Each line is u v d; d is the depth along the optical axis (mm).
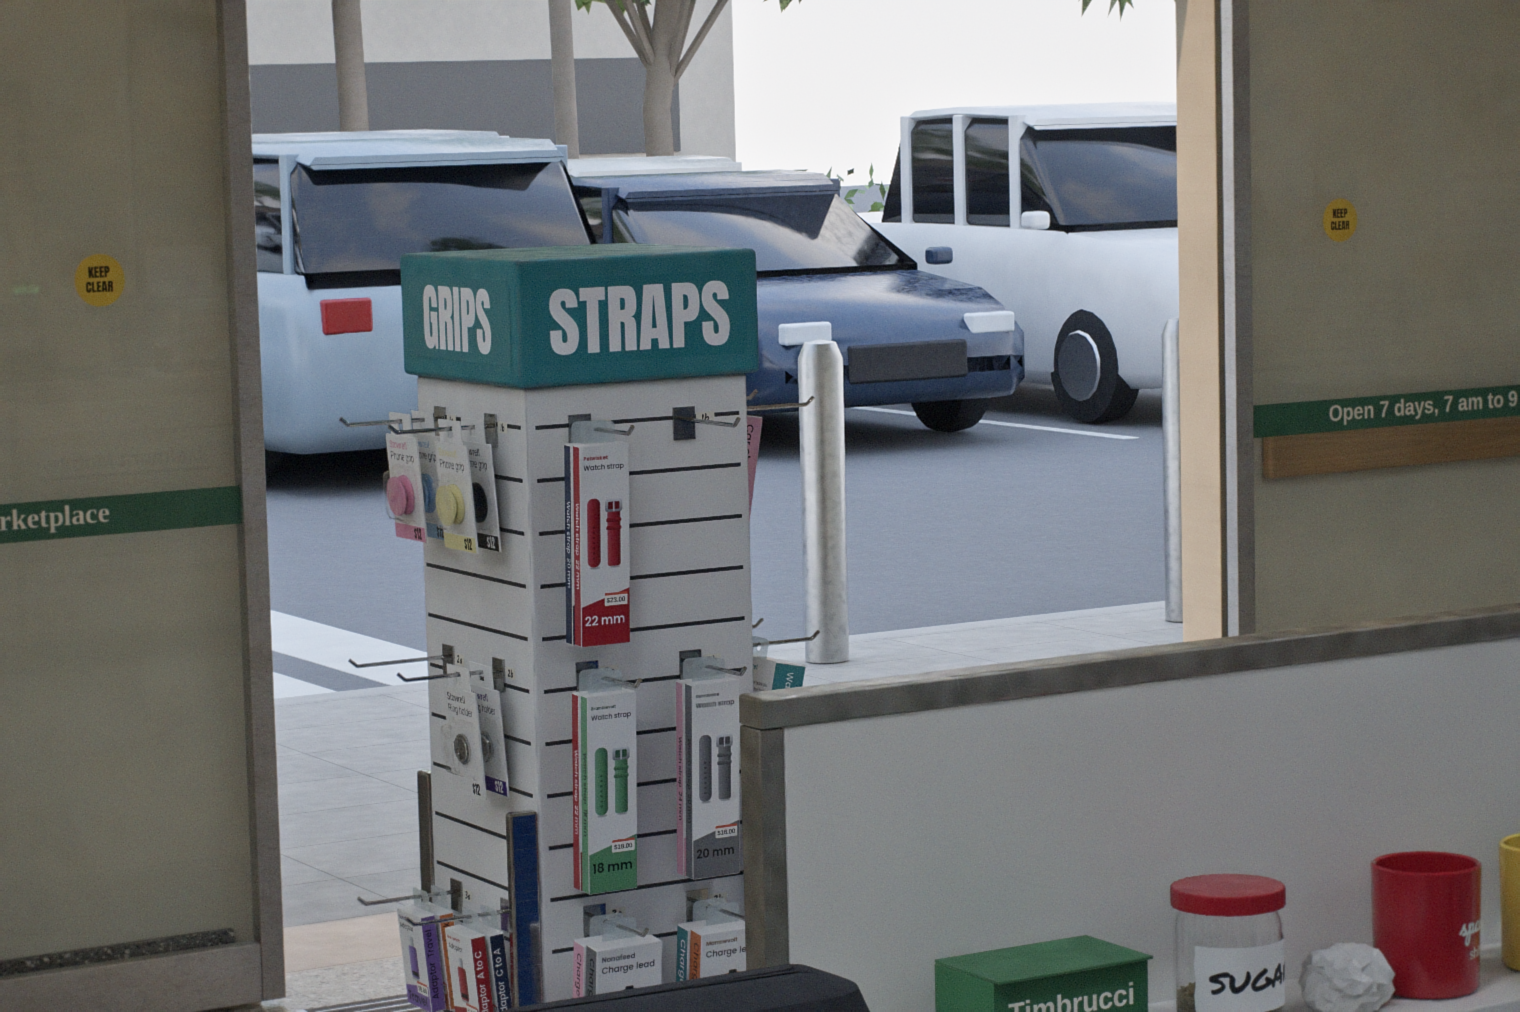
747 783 2585
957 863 2657
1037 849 2691
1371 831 2847
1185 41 8524
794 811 2585
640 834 3570
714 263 3548
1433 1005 2725
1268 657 2780
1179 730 2747
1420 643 2853
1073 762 2701
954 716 2645
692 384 3558
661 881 3586
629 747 3501
